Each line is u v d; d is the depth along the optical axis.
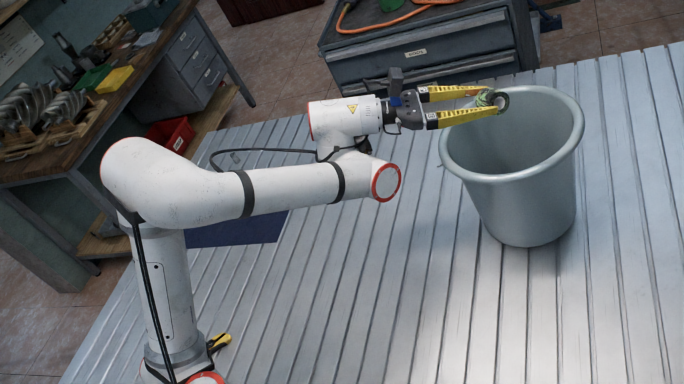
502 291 1.176
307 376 1.209
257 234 1.617
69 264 3.019
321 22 4.288
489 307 1.149
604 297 1.065
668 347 0.956
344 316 1.283
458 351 1.108
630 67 1.479
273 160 1.856
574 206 1.174
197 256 1.665
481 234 1.305
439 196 1.434
